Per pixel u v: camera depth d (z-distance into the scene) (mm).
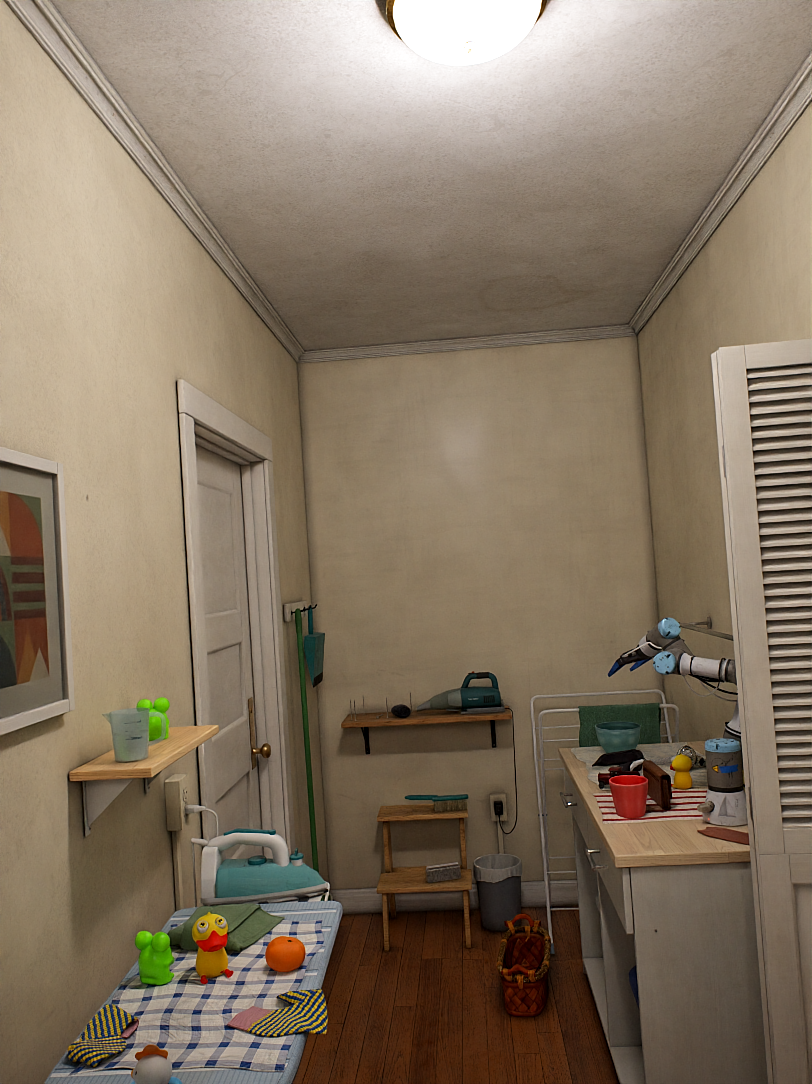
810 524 1834
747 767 1865
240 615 3086
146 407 2047
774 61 1909
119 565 1823
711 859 2061
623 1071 2531
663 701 3795
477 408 4045
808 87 1980
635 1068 2542
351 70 1839
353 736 4038
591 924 3271
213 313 2692
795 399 1856
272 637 3204
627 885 2080
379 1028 2974
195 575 2269
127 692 1820
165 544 2115
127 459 1906
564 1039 2830
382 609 4047
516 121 2094
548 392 4025
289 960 1486
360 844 4021
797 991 1803
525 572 4007
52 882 1450
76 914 1527
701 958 2061
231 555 3063
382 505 4061
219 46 1727
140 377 2021
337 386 4092
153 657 1983
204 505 2779
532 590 4003
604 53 1837
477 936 3666
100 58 1741
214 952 1496
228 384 2818
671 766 2638
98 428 1761
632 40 1797
